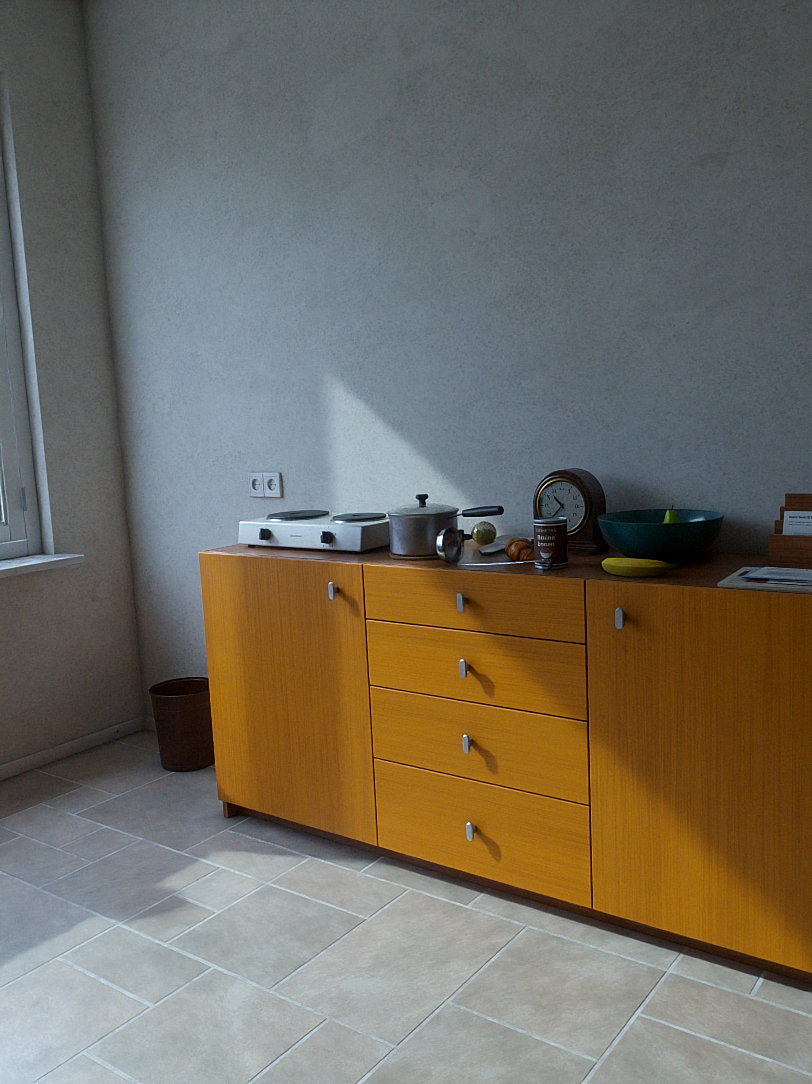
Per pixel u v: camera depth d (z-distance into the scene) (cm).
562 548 215.1
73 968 209.1
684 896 197.7
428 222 264.3
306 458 303.2
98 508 350.6
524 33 240.0
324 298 289.8
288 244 295.3
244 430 317.8
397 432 280.6
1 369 325.3
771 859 185.7
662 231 226.4
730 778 188.3
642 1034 178.3
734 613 183.3
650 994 190.3
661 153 224.0
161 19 314.0
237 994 196.8
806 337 210.9
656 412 233.4
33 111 323.1
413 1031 182.5
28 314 326.2
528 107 242.1
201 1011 191.7
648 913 203.2
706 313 223.0
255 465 317.0
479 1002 190.3
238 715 271.7
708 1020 181.4
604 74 229.4
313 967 205.1
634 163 228.1
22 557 332.5
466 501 269.7
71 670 344.4
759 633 181.0
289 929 220.7
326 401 295.0
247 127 298.5
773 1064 168.7
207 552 270.9
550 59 236.9
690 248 223.1
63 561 325.0
